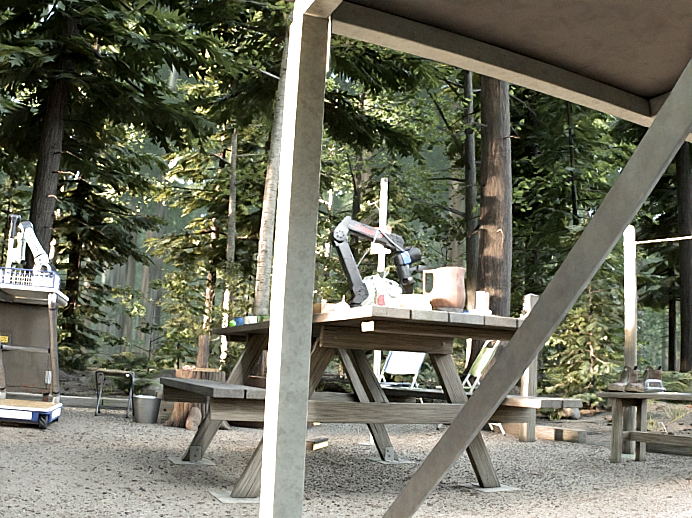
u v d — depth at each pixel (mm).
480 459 3019
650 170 224
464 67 607
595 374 8348
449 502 2668
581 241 253
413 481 347
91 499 2296
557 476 3424
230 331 3793
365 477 3270
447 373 2995
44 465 2902
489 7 537
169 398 3483
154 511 2208
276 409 478
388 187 10161
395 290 3114
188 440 4422
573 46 590
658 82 644
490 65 599
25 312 5118
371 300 3079
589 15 533
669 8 504
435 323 2395
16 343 5062
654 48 575
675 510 2432
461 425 314
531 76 617
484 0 527
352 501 2628
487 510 2510
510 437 5735
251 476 2581
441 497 2779
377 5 548
